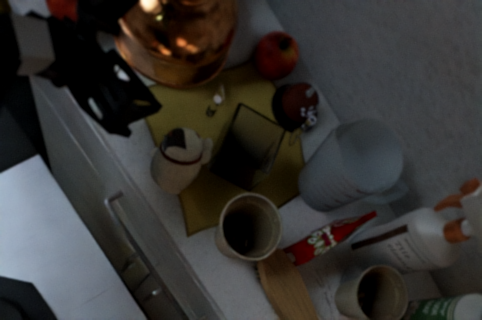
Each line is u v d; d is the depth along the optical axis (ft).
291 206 2.284
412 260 2.005
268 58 2.104
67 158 3.047
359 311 2.055
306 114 2.195
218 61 2.066
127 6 1.296
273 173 2.258
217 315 2.255
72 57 1.388
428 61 1.861
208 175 2.161
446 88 1.865
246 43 2.252
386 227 2.072
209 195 2.156
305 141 2.322
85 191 3.231
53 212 2.560
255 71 2.251
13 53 1.214
